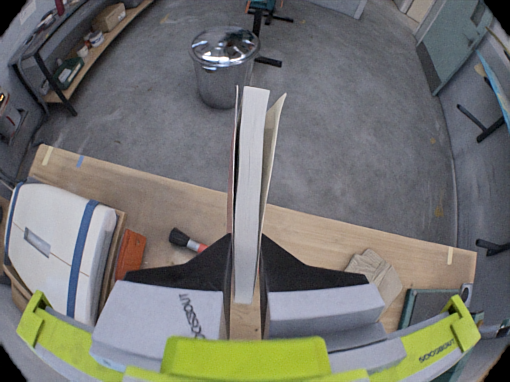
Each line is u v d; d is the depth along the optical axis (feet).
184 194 1.672
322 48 6.427
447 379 0.726
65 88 4.363
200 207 1.657
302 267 0.299
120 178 1.656
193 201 1.664
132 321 0.184
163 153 4.893
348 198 4.986
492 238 3.424
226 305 0.274
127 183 1.651
